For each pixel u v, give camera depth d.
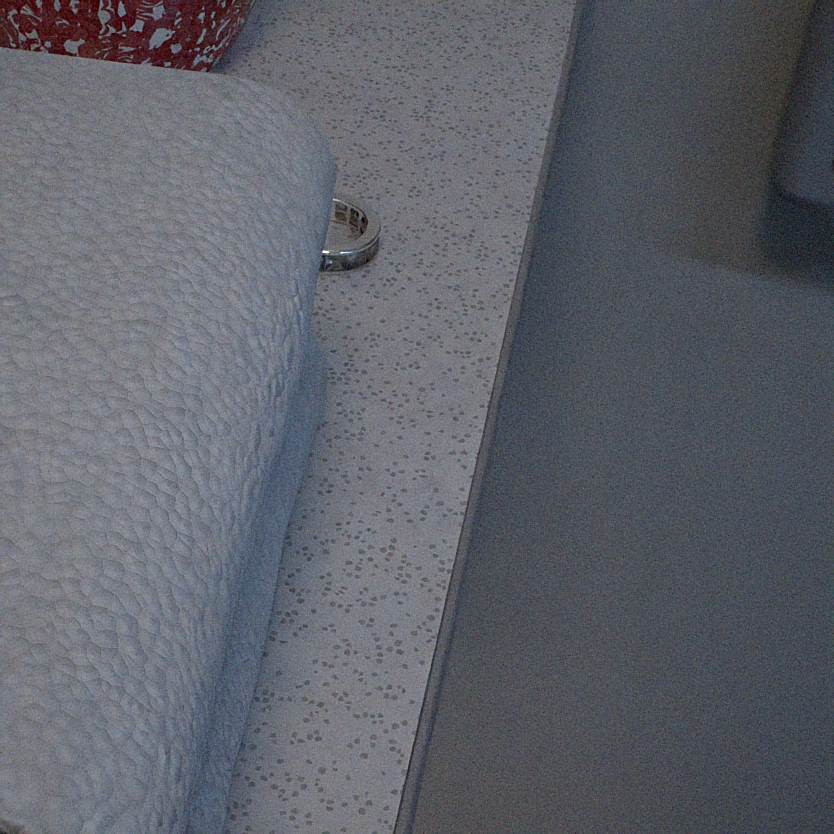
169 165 0.306
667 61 0.616
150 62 0.457
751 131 0.629
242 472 0.273
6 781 0.218
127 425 0.262
